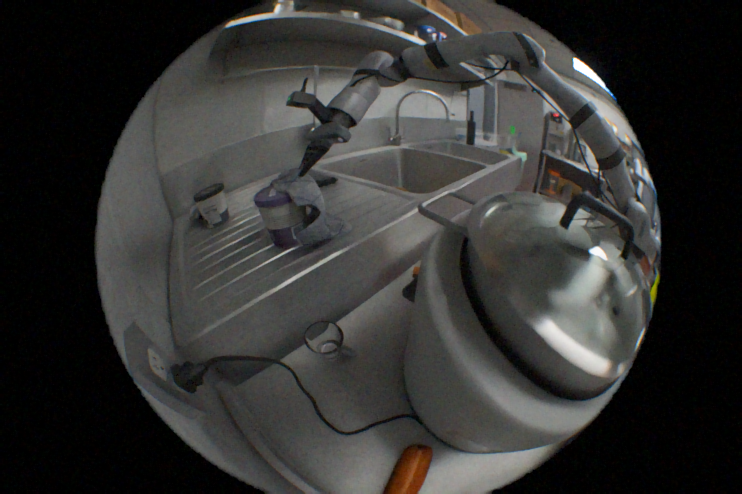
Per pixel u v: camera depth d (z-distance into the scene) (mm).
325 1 378
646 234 124
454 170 1045
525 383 91
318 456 177
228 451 91
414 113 1308
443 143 1518
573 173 2488
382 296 464
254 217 508
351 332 388
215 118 527
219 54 332
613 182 202
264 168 782
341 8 483
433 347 137
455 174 1053
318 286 360
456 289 167
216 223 460
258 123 681
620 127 980
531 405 76
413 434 217
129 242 162
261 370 335
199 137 517
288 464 146
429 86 1270
